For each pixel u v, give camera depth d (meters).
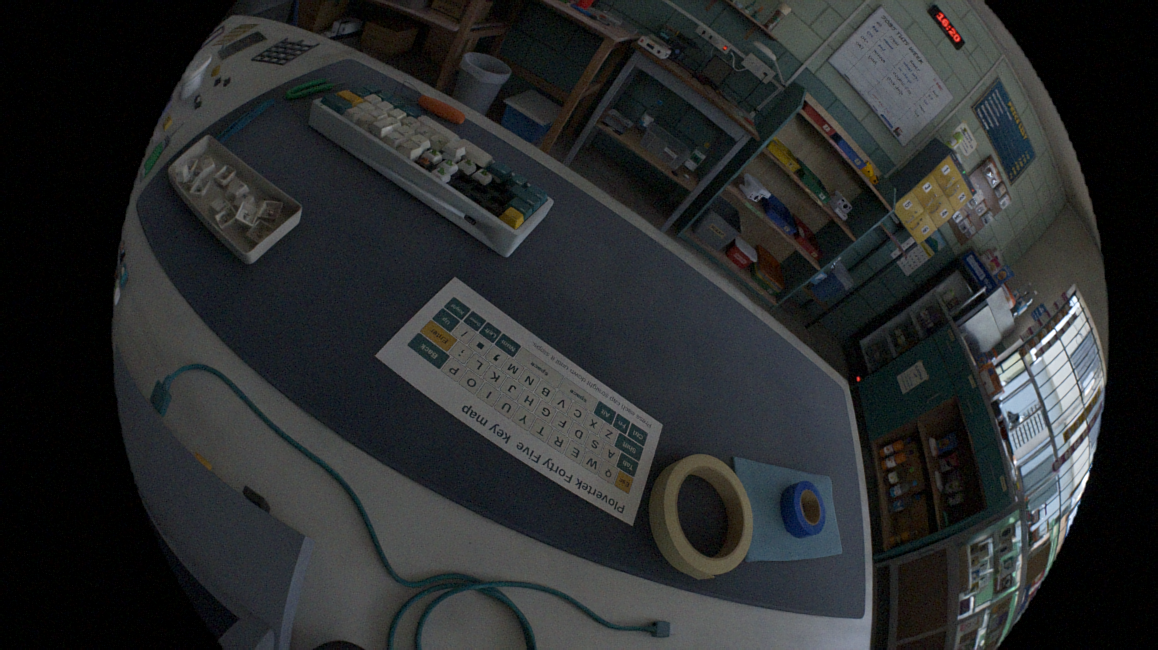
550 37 1.845
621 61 1.886
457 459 0.214
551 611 0.193
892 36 1.315
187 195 0.161
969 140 1.511
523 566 0.202
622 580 0.227
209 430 0.131
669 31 1.709
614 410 0.299
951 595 1.049
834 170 1.996
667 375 0.355
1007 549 0.987
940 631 0.954
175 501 0.077
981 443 1.324
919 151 1.726
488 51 1.947
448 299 0.270
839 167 1.973
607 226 0.436
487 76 1.551
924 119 1.571
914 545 1.422
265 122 0.240
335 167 0.269
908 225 1.841
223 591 0.074
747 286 2.318
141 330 0.107
